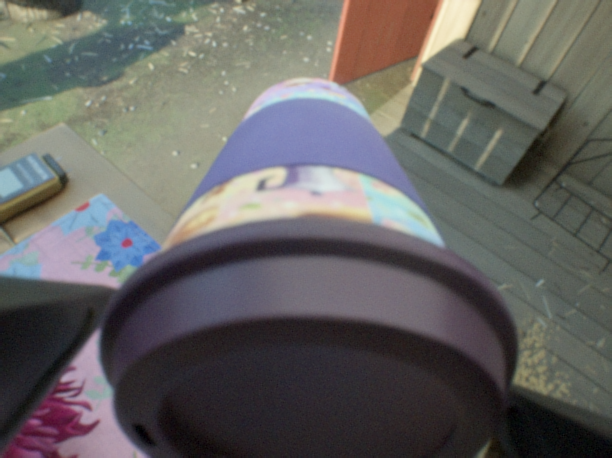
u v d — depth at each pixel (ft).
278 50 7.382
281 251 0.199
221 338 0.194
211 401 0.257
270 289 0.191
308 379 0.234
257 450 0.295
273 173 0.279
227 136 5.871
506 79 5.507
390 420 0.256
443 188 5.757
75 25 7.130
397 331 0.188
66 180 1.540
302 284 0.191
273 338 0.193
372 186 0.278
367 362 0.220
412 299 0.197
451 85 5.396
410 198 0.299
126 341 0.224
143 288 0.218
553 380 4.240
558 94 5.452
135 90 6.248
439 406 0.242
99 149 5.430
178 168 5.400
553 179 5.117
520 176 6.121
